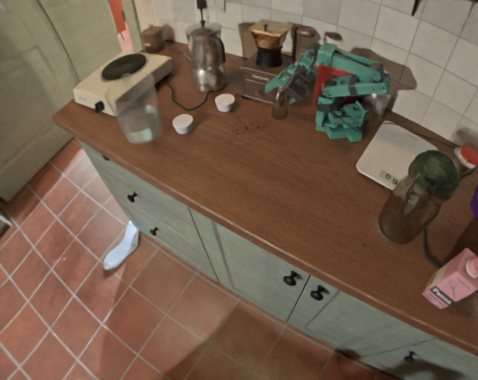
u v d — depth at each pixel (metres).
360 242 0.535
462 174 0.646
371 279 0.496
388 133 0.676
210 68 0.703
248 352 1.218
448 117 0.659
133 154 0.633
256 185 0.595
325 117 0.654
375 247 0.530
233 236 0.717
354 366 1.188
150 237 1.384
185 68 0.835
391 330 0.683
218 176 0.604
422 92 0.654
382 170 0.609
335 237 0.539
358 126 0.709
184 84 0.784
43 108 1.531
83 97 0.703
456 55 0.518
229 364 1.183
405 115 0.740
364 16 0.576
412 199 0.420
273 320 1.304
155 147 0.645
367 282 0.493
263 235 0.536
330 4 0.593
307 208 0.570
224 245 0.830
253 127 0.687
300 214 0.563
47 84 1.467
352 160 0.644
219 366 1.175
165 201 0.801
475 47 0.475
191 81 0.793
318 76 0.675
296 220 0.555
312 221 0.555
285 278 0.666
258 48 0.631
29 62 1.294
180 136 0.665
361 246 0.530
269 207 0.568
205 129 0.680
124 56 0.765
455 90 0.589
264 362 1.197
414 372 0.895
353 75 0.560
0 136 1.344
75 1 1.360
